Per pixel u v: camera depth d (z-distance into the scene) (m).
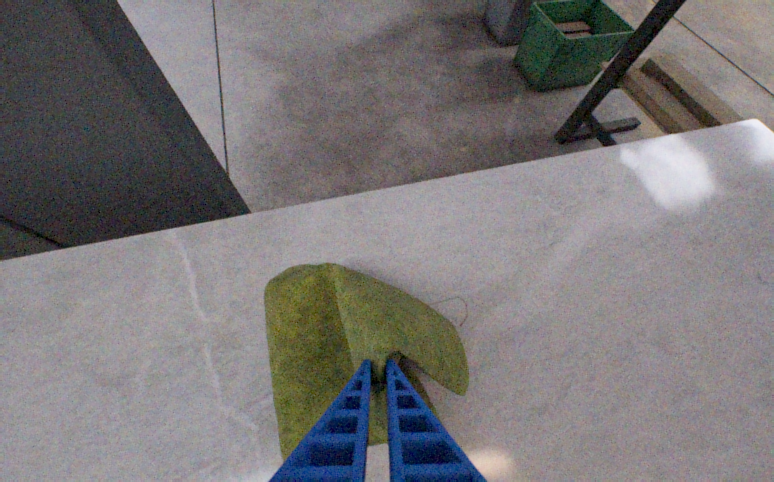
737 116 1.143
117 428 0.229
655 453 0.253
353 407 0.125
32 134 0.249
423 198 0.356
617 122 1.515
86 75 0.225
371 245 0.321
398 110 1.468
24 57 0.205
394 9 1.903
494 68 1.703
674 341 0.301
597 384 0.275
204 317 0.272
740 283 0.340
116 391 0.240
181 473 0.220
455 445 0.095
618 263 0.338
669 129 1.058
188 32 1.604
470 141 1.413
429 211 0.348
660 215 0.376
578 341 0.292
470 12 1.971
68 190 0.306
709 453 0.257
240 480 0.221
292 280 0.231
